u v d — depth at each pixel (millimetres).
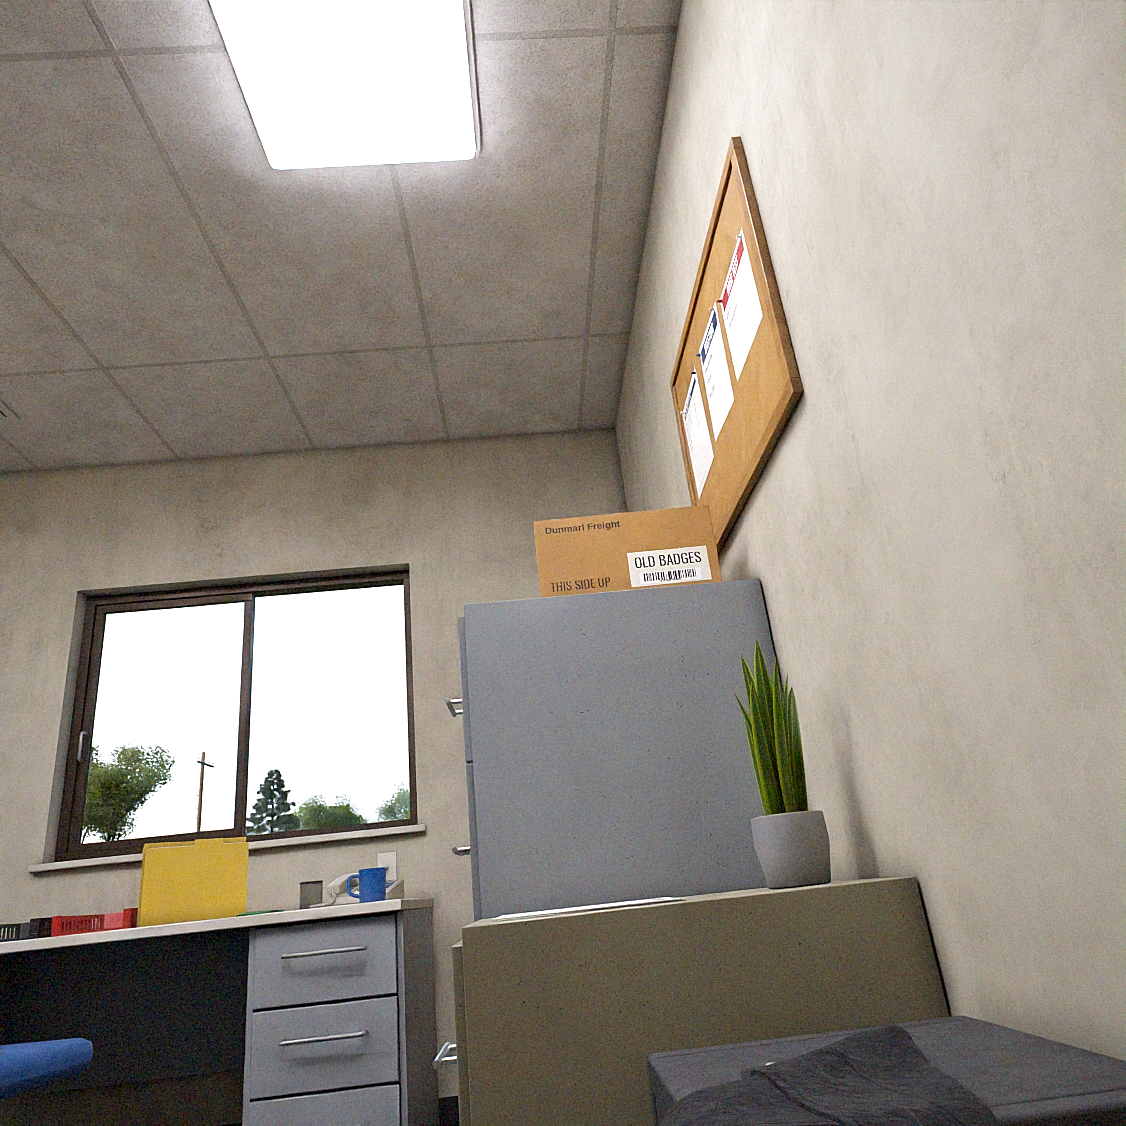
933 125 953
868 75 1100
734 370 1795
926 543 1051
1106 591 738
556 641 1701
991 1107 642
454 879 3093
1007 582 885
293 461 3744
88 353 2996
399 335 3081
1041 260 787
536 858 1540
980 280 888
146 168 2301
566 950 1103
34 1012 2830
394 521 3644
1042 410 804
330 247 2642
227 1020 2837
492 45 2073
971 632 964
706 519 1854
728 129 1731
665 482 2744
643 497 3215
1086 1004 813
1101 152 700
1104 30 685
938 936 1108
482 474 3745
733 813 1581
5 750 3227
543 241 2713
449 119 2169
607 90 2223
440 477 3733
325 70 2009
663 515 1858
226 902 2553
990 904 972
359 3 1869
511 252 2744
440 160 2377
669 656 1696
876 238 1116
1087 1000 811
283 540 3596
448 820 3172
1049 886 857
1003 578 892
